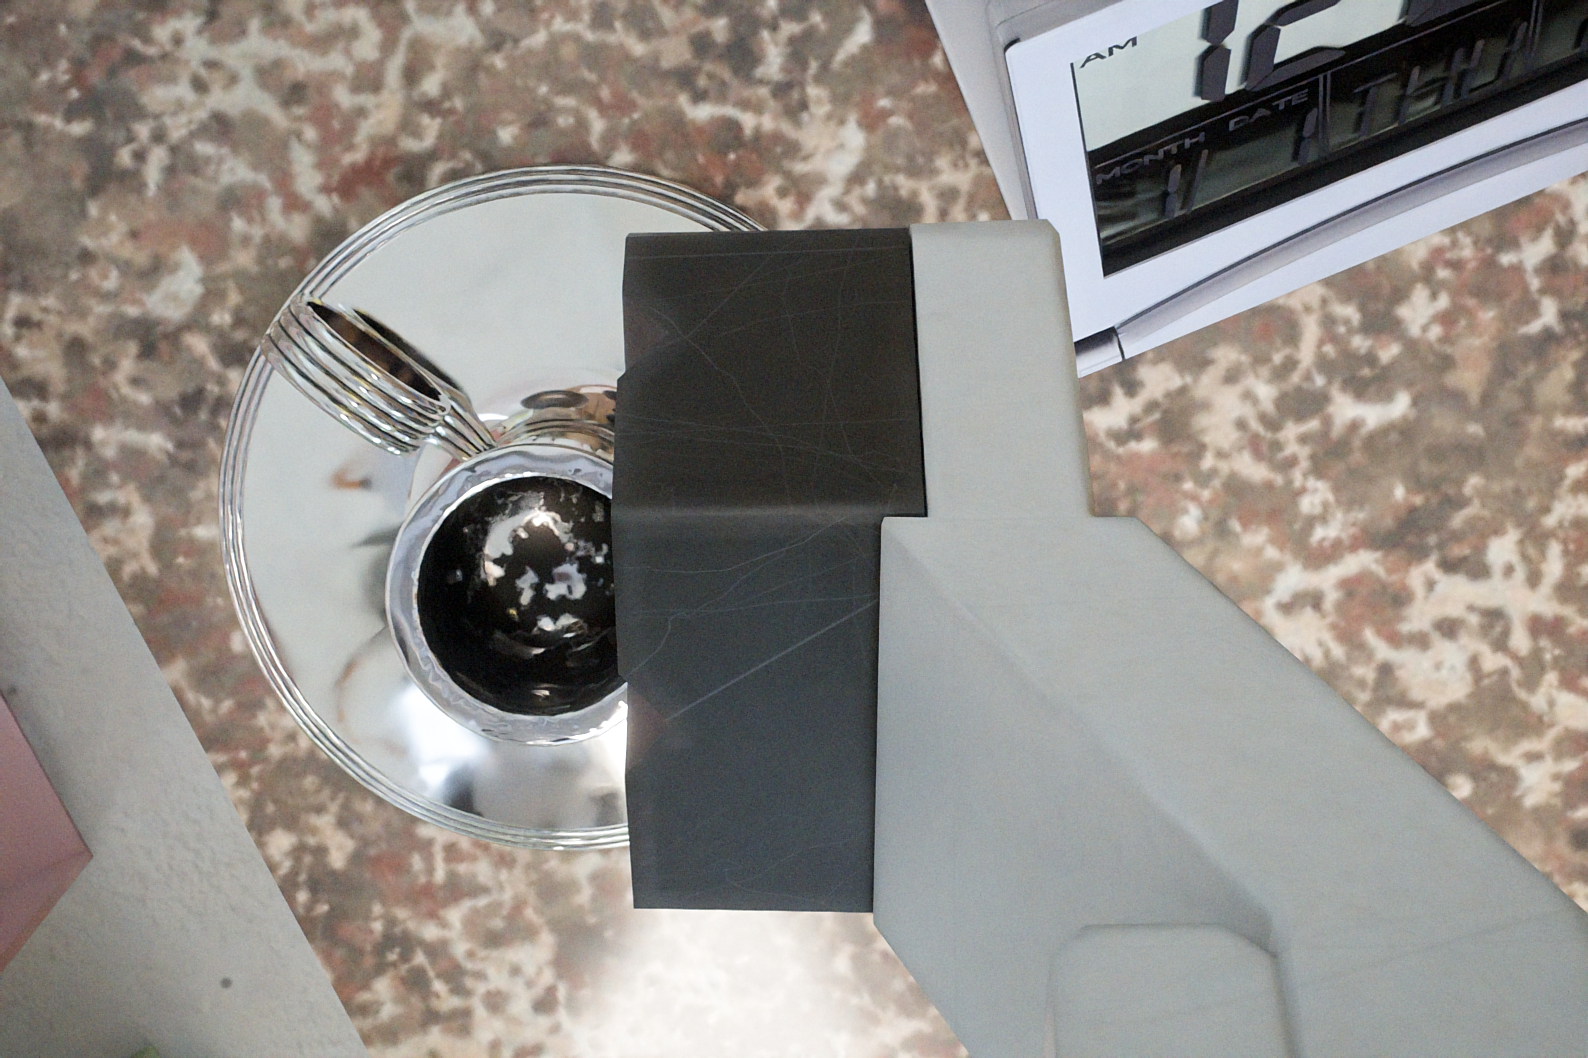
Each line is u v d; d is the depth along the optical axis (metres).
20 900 0.325
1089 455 0.334
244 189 0.327
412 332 0.325
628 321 0.099
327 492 0.327
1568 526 0.337
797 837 0.099
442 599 0.297
